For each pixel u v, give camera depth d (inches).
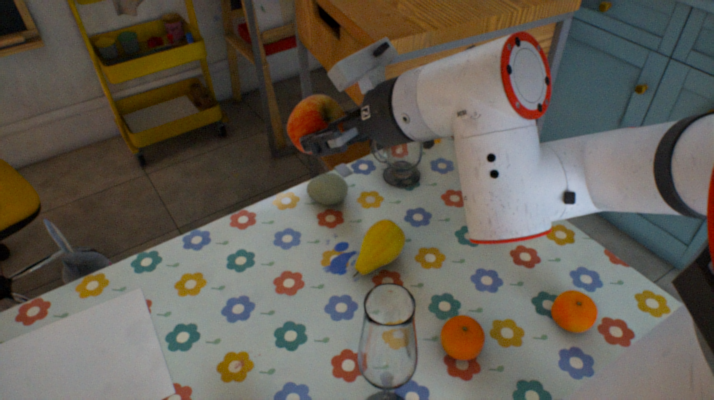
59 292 32.85
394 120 21.74
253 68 104.84
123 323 31.02
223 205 82.00
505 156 18.20
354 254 34.77
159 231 78.00
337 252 34.95
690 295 6.46
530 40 18.40
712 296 6.11
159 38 86.92
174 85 95.62
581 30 66.02
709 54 54.70
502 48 17.46
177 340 30.14
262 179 86.53
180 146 93.67
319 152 24.30
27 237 77.51
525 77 18.04
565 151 19.06
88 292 32.81
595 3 63.24
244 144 93.81
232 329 30.63
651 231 69.22
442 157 42.37
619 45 62.50
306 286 32.88
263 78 79.99
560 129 75.70
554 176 18.58
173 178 87.08
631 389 9.30
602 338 29.79
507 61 17.35
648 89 61.64
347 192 37.78
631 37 60.84
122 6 71.55
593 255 34.40
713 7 51.85
